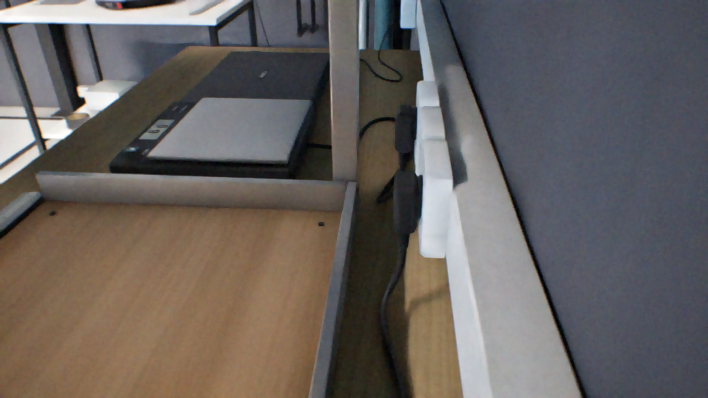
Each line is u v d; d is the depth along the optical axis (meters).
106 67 3.336
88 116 2.597
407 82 1.108
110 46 3.263
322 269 0.541
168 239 0.588
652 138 0.182
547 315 0.271
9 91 3.472
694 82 0.158
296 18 3.092
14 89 3.462
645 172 0.186
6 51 2.299
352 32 0.539
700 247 0.152
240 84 0.997
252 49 1.342
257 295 0.506
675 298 0.164
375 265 0.566
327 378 0.374
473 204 0.367
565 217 0.269
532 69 0.343
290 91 0.962
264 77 1.035
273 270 0.540
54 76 3.260
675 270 0.164
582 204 0.246
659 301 0.173
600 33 0.232
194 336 0.460
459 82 0.601
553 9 0.302
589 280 0.234
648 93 0.186
